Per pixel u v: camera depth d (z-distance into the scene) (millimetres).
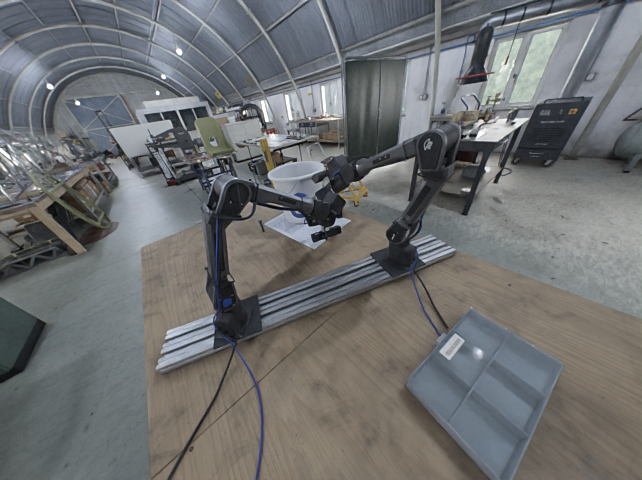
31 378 1443
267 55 6752
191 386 490
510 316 522
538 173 3032
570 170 2968
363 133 3476
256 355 530
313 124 6821
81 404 1255
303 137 4597
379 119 3674
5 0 5541
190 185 5265
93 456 1041
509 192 2684
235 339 538
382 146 4044
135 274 2319
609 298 1345
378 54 4586
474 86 3881
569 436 343
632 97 2745
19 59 8199
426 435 367
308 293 647
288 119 8938
